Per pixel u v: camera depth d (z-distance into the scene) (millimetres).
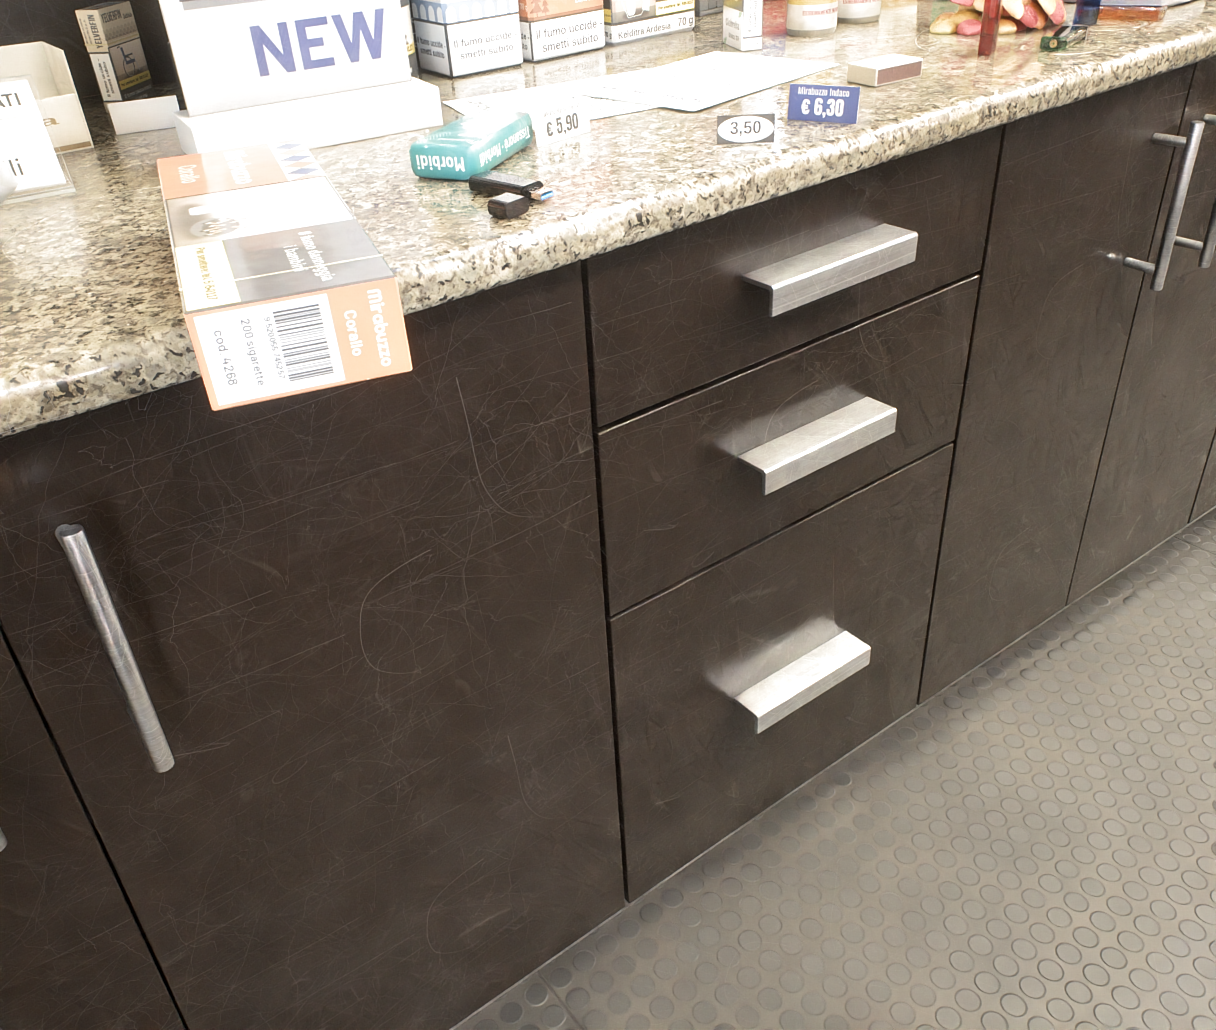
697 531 900
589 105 918
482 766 860
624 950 1155
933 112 829
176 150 871
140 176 808
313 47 853
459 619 776
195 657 657
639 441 812
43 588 582
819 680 1059
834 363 916
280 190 585
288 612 684
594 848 1004
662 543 879
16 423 516
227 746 700
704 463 869
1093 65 927
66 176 821
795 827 1278
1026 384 1125
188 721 674
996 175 945
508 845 923
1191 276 1247
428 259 619
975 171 921
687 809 1075
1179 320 1276
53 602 589
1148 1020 1059
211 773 701
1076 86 915
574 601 844
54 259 654
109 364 531
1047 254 1044
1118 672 1468
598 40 1129
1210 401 1432
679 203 706
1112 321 1179
